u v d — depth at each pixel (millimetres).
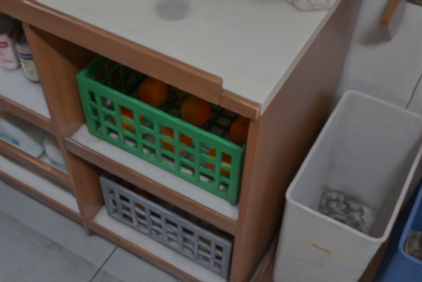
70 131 1331
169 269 1531
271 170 1160
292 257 1390
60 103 1245
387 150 1516
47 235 1684
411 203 1400
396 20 1227
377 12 1321
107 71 1295
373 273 1581
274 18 990
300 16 996
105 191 1540
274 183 1264
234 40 948
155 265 1566
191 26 971
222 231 1620
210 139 1097
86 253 1647
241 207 1099
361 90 1513
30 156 1558
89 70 1218
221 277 1531
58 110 1249
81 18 979
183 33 958
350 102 1467
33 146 1739
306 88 1131
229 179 1264
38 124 1323
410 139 1448
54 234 1687
